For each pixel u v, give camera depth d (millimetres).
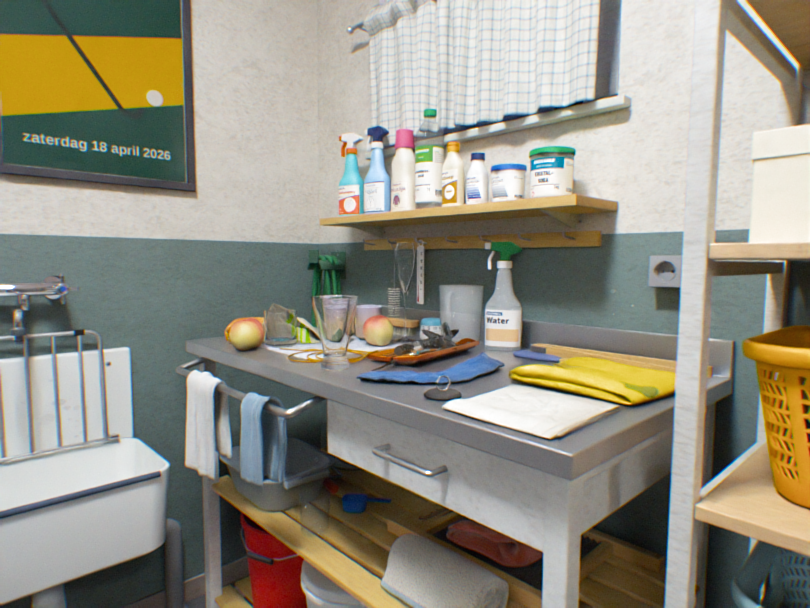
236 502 1344
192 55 1632
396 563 982
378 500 1297
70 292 1450
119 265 1530
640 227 1119
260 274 1838
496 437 673
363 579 1023
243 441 1053
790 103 886
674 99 1057
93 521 1198
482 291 1438
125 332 1553
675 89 1054
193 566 1741
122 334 1547
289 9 1847
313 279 1882
